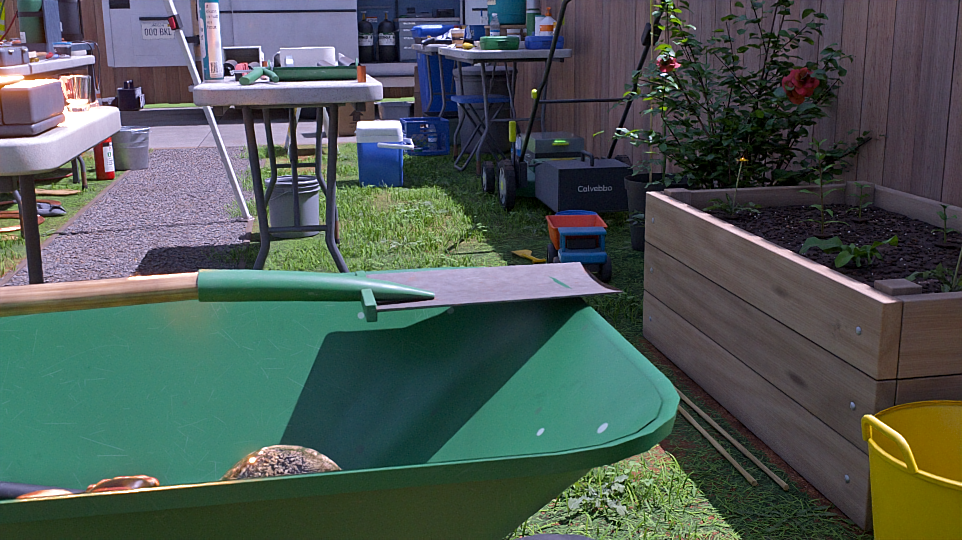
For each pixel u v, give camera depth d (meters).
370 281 1.156
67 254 4.117
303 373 1.248
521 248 4.116
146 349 1.223
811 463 1.975
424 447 1.144
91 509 0.684
